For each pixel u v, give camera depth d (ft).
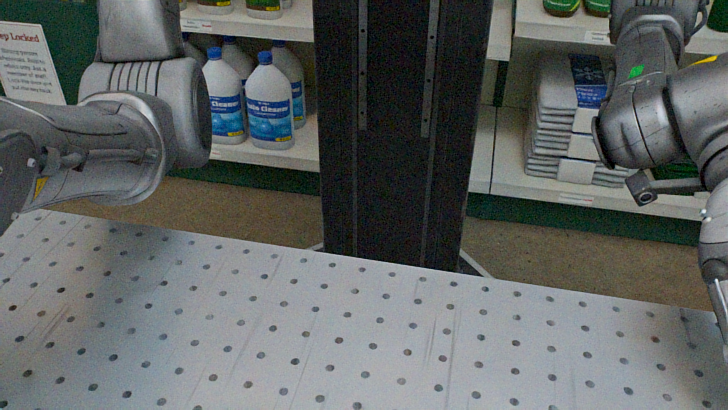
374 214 3.168
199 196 5.827
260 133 5.488
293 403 1.292
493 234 5.417
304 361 1.381
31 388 1.313
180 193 5.863
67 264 1.630
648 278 4.983
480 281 1.595
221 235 5.367
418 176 2.965
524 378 1.350
